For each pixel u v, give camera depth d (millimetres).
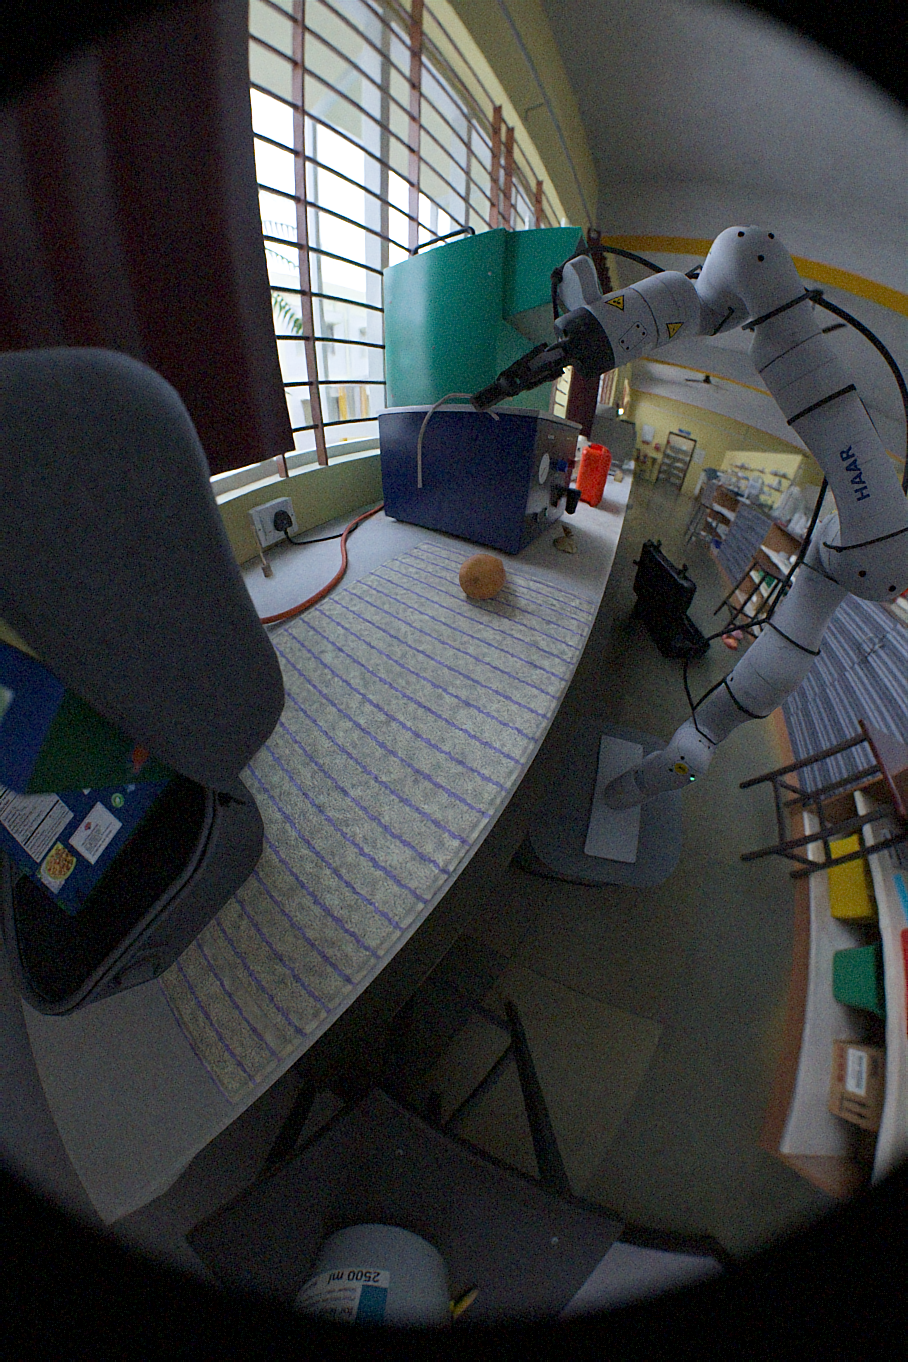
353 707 274
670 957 355
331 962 103
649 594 1364
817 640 163
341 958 106
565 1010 310
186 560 65
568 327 145
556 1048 228
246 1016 58
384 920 132
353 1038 141
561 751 536
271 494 513
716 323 101
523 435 355
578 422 1793
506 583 446
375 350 622
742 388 2813
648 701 1119
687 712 1051
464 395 242
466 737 254
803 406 82
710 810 690
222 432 294
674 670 1256
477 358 315
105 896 74
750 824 596
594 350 153
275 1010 67
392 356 376
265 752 226
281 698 136
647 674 1242
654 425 6716
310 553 539
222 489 501
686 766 337
